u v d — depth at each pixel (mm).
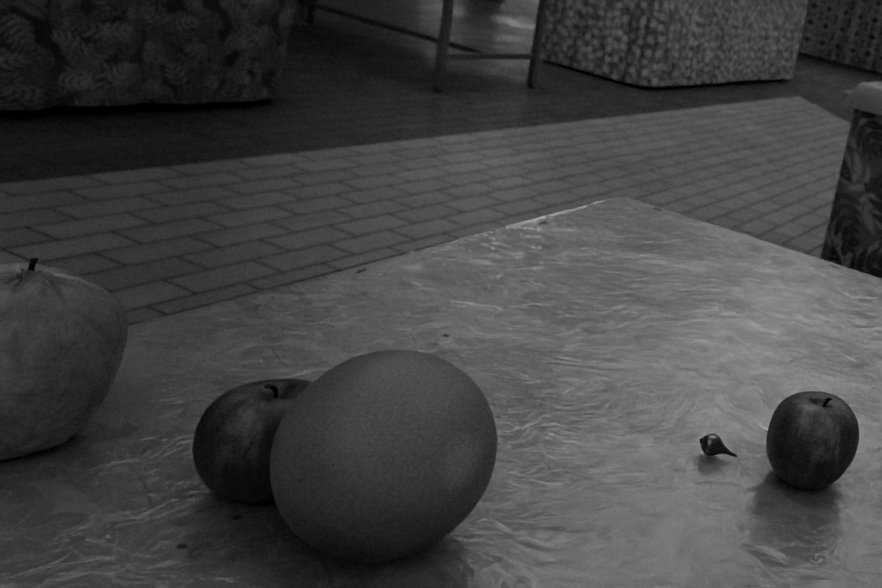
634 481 613
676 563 541
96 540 469
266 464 497
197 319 697
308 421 454
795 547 581
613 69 7305
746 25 8687
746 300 985
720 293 988
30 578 441
